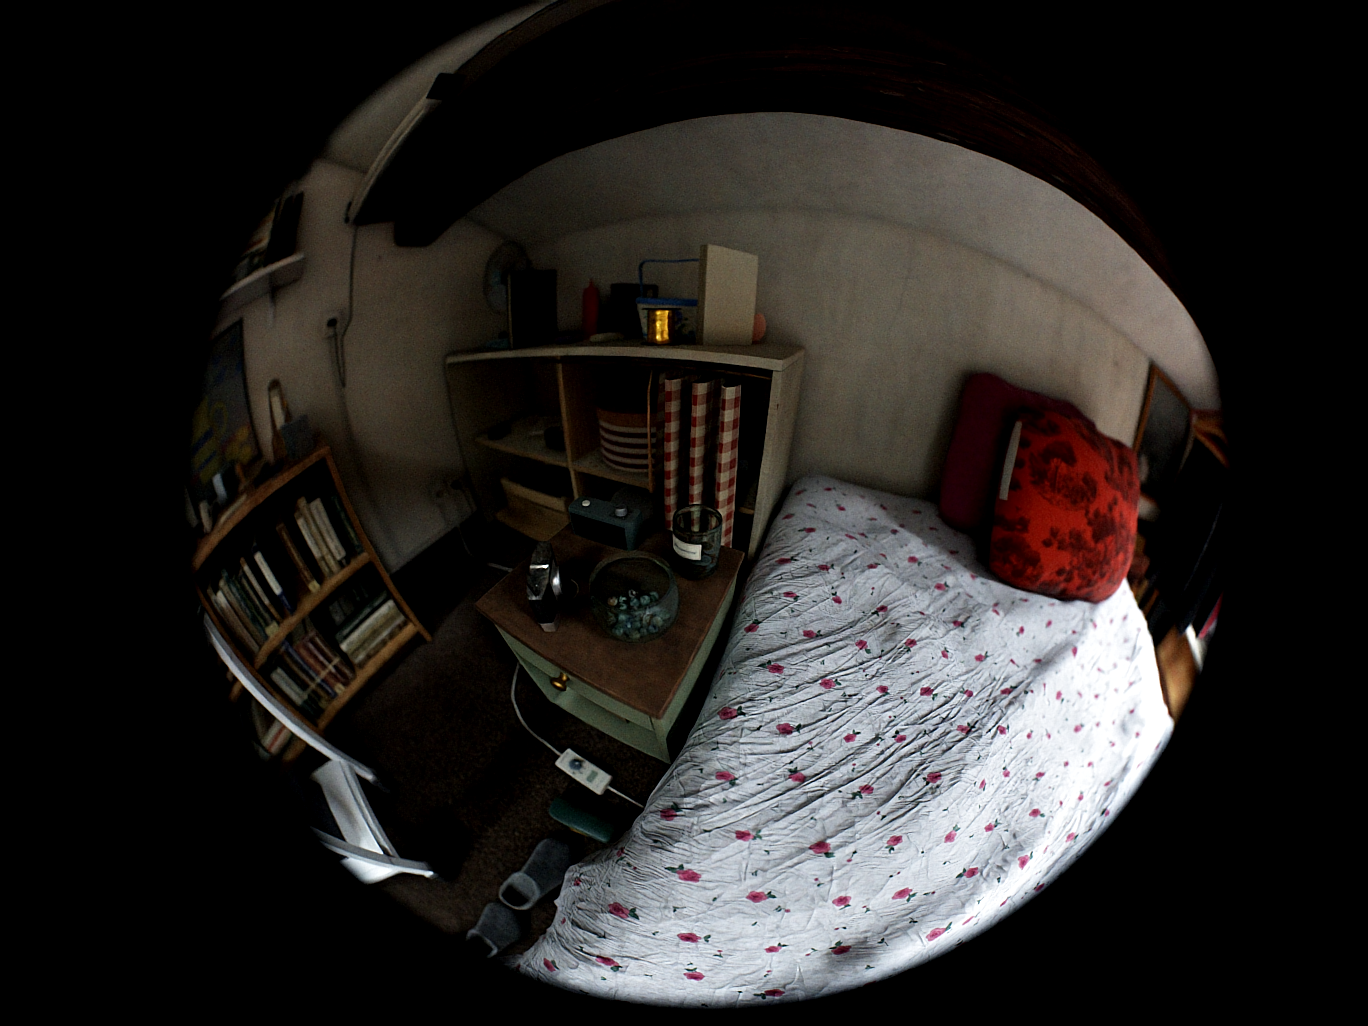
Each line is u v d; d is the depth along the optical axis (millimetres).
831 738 349
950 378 761
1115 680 197
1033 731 238
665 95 224
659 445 754
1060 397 588
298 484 424
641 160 551
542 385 1339
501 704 640
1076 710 219
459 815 313
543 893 194
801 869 171
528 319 752
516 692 685
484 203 650
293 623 262
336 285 368
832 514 844
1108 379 438
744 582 726
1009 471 542
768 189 627
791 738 357
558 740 593
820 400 963
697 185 655
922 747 289
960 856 108
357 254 384
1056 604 464
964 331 676
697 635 429
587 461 976
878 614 528
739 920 111
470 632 820
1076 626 358
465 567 1068
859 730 349
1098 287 281
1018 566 519
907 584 582
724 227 793
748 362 563
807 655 472
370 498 732
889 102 153
